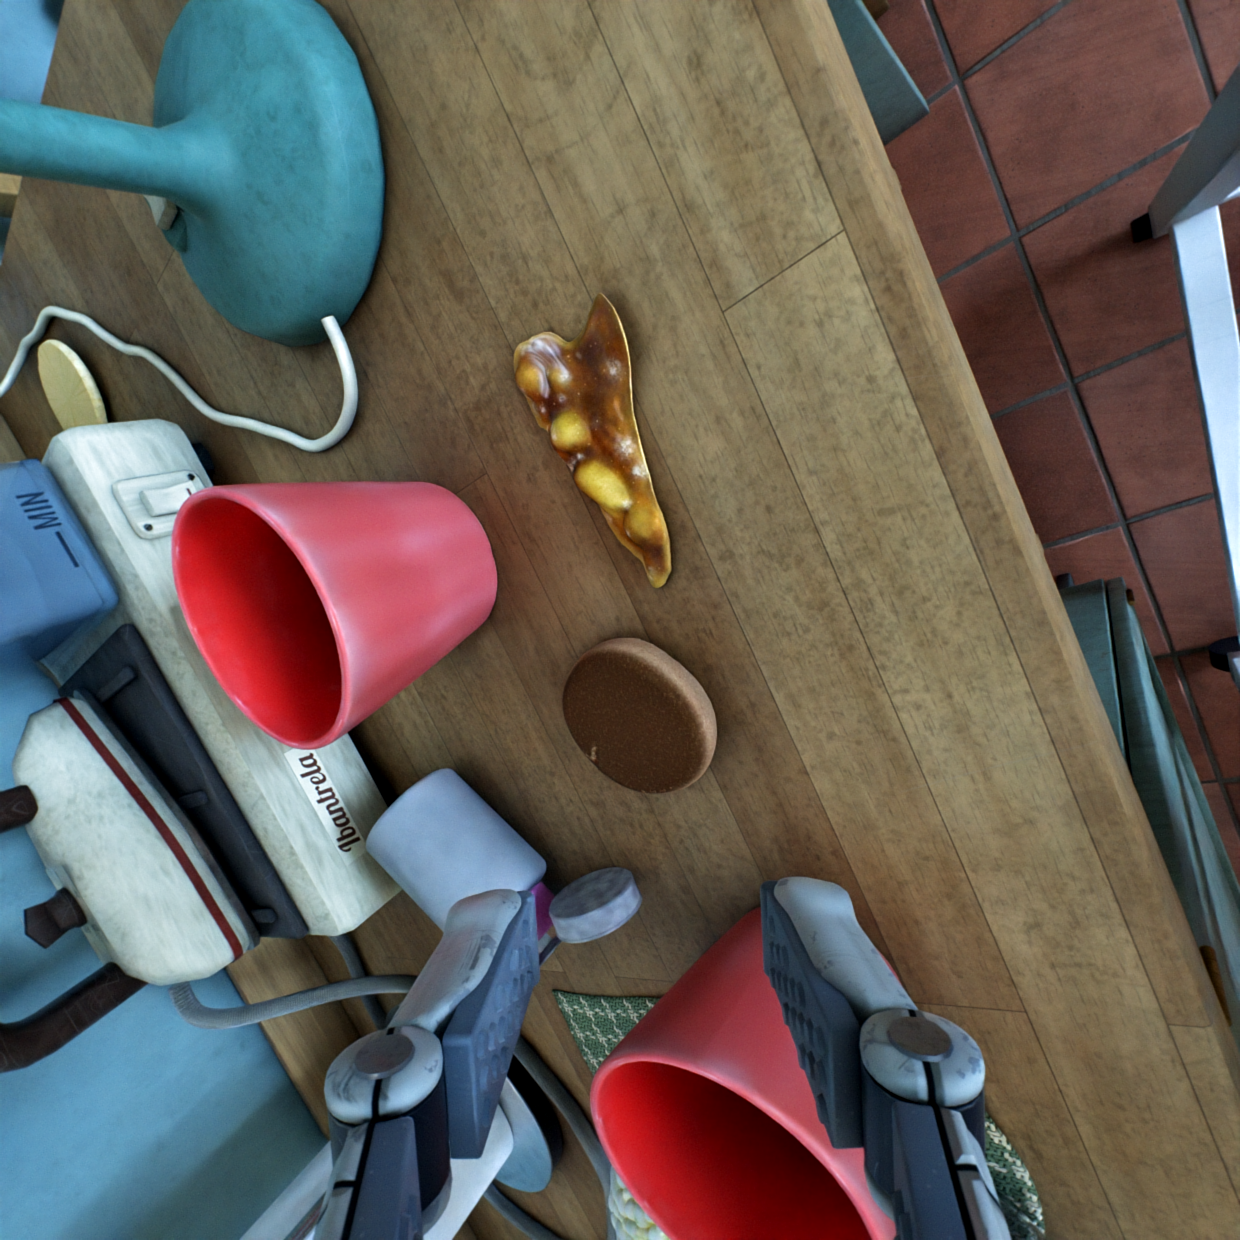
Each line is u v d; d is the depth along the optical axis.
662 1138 0.260
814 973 0.083
